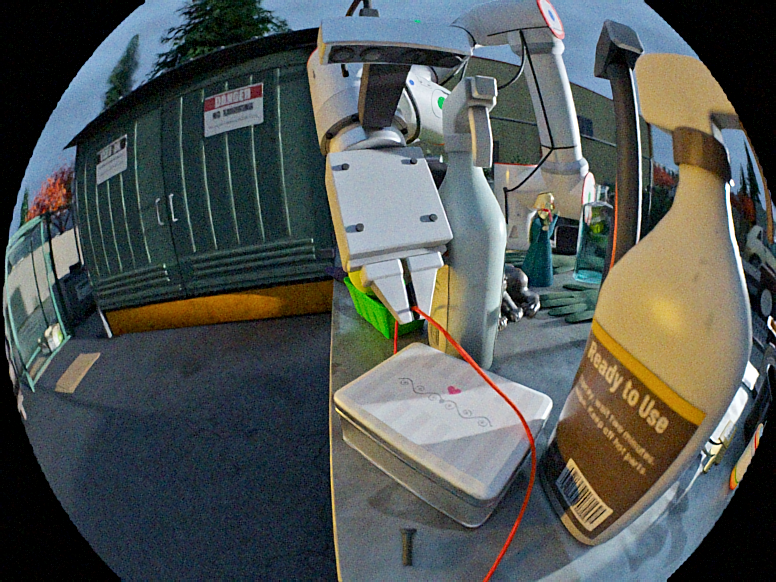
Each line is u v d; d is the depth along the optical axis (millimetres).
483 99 168
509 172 620
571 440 127
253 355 1799
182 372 1595
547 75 377
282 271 2086
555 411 220
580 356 285
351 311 419
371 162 204
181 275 1950
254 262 2026
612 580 65
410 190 206
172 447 1029
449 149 222
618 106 130
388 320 327
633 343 89
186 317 2143
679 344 65
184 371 1606
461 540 131
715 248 51
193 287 1993
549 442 156
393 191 202
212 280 2005
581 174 490
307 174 1841
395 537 137
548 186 552
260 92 1509
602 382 107
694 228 60
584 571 85
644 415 79
